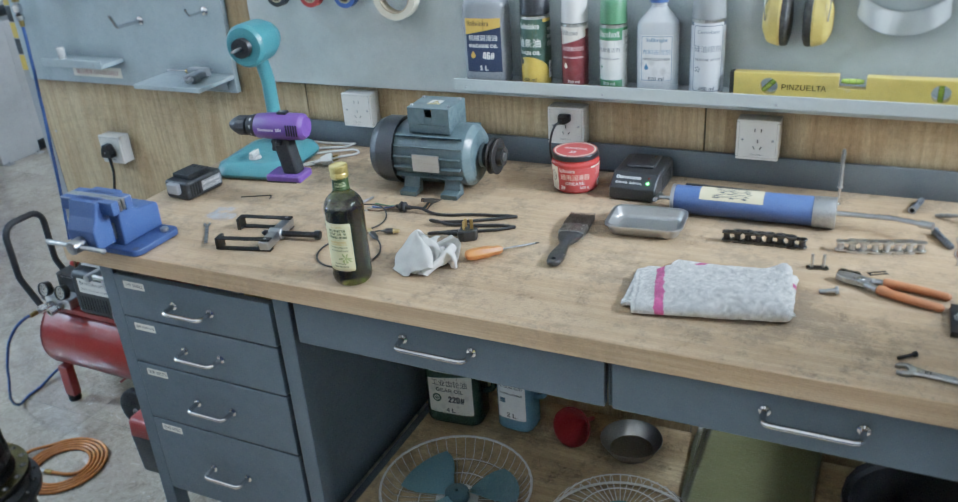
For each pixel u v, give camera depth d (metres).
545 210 1.830
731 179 1.898
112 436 2.670
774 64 1.755
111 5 2.464
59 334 2.711
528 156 2.092
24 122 5.205
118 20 2.477
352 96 2.209
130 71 2.541
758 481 1.996
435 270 1.619
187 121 2.554
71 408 2.821
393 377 2.223
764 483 1.989
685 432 2.189
